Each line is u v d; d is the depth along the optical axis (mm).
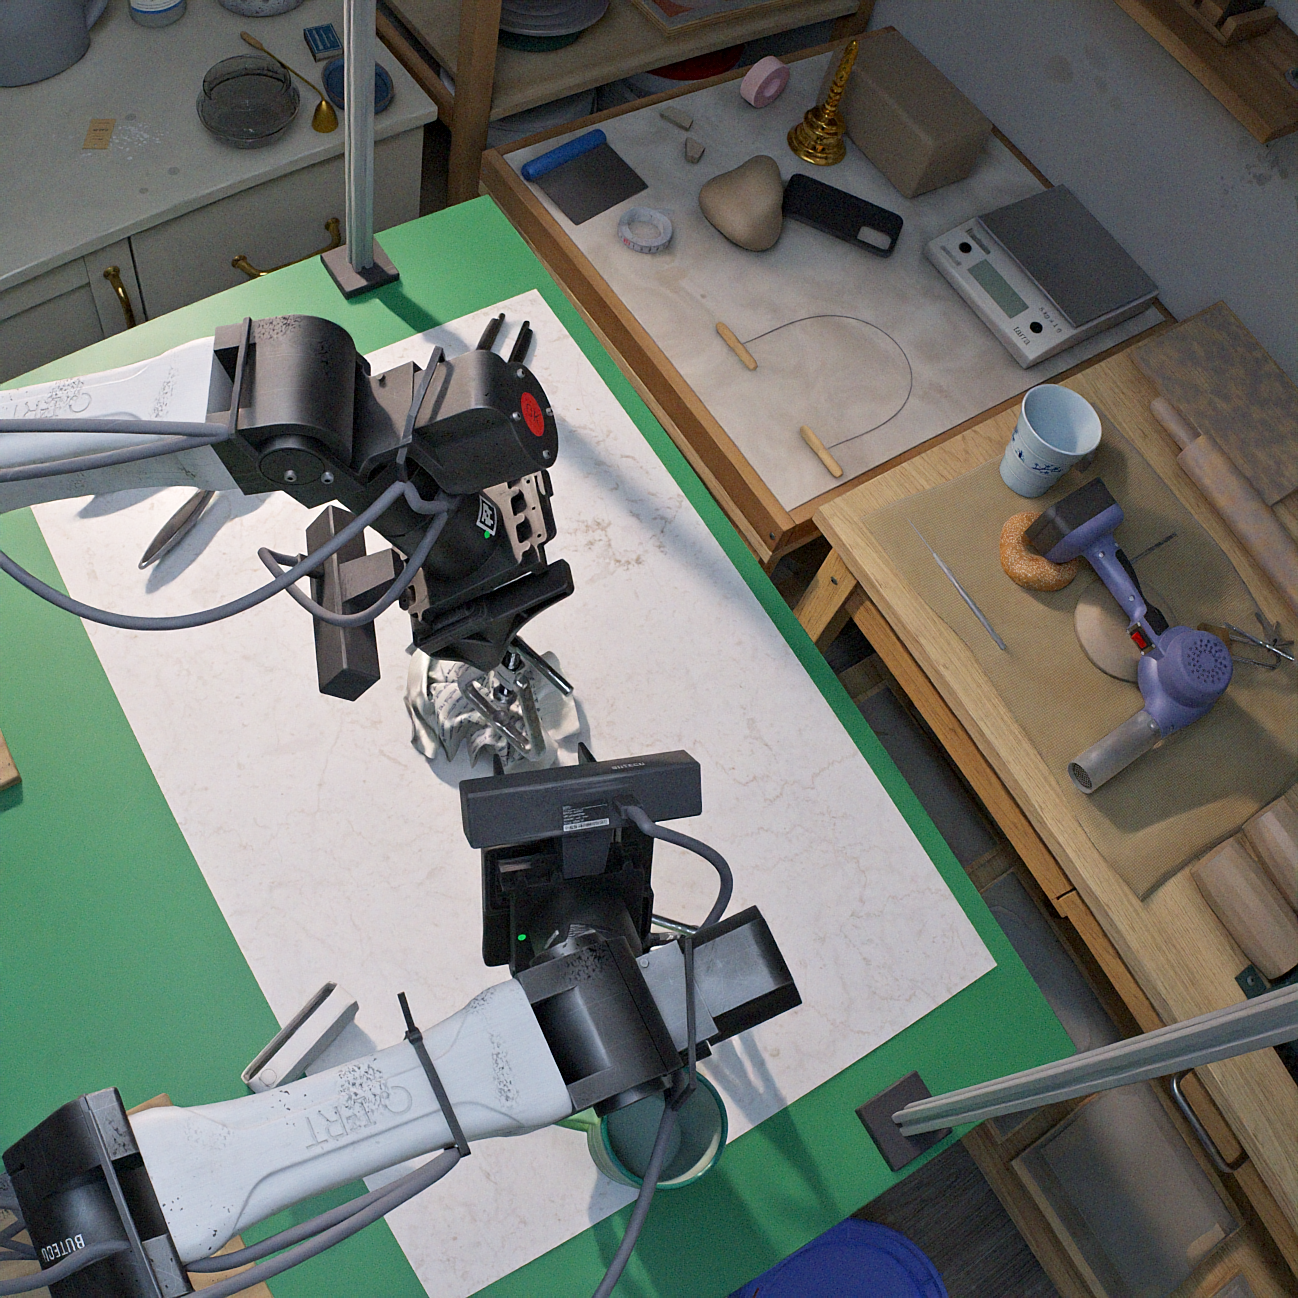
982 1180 1857
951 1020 1023
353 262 1236
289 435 606
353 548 800
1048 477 1250
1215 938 1128
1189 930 1129
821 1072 997
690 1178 854
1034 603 1248
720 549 1172
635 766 676
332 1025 924
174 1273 477
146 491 1144
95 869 1010
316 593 792
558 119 1728
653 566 1159
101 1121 497
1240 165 1345
